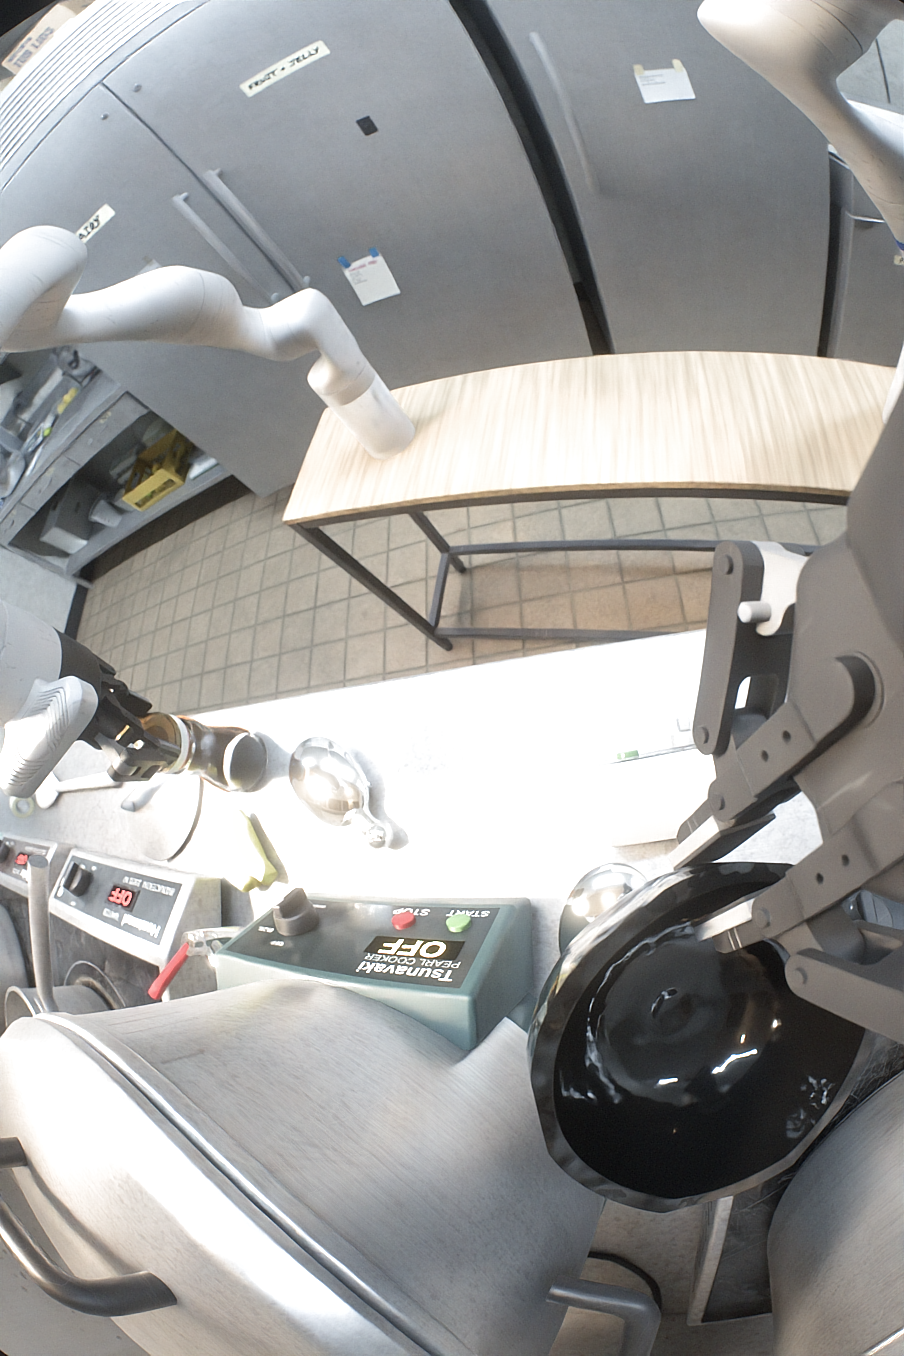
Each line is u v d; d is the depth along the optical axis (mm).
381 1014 244
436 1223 112
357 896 401
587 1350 158
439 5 251
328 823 451
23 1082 104
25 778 209
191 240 763
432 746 457
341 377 622
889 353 1017
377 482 792
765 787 101
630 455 638
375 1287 72
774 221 728
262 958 300
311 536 909
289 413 1451
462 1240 109
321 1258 76
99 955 427
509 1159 167
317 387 638
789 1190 159
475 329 1199
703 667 129
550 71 415
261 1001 226
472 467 728
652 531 1390
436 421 787
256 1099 136
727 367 619
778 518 1255
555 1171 179
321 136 573
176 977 399
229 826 487
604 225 851
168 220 680
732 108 437
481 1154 161
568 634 1260
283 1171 106
